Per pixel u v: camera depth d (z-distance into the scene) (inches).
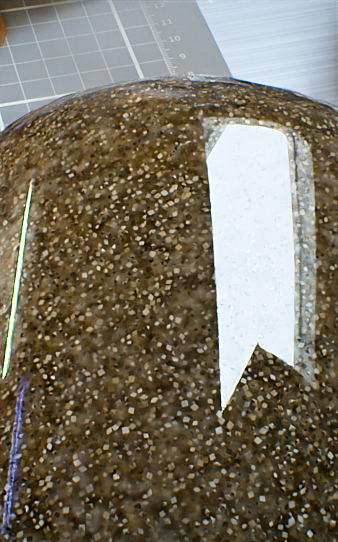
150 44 17.45
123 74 17.00
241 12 18.15
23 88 16.76
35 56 17.22
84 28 17.66
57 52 17.29
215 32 17.83
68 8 17.96
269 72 17.25
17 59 17.17
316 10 18.21
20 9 17.92
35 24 17.70
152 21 17.80
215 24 17.95
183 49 17.39
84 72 17.01
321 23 18.01
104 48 17.37
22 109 16.48
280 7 18.25
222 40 17.71
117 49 17.36
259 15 18.11
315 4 18.31
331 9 18.23
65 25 17.70
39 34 17.55
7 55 17.22
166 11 17.96
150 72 17.04
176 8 18.01
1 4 17.99
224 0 18.34
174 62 17.19
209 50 17.38
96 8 17.97
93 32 17.60
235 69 17.28
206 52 17.35
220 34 17.80
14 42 17.42
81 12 17.90
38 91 16.73
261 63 17.38
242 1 18.33
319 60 17.44
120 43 17.45
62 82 16.86
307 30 17.89
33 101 16.59
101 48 17.37
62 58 17.20
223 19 18.03
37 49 17.32
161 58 17.25
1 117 16.36
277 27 17.93
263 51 17.56
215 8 18.20
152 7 18.02
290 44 17.67
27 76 16.93
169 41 17.50
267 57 17.47
